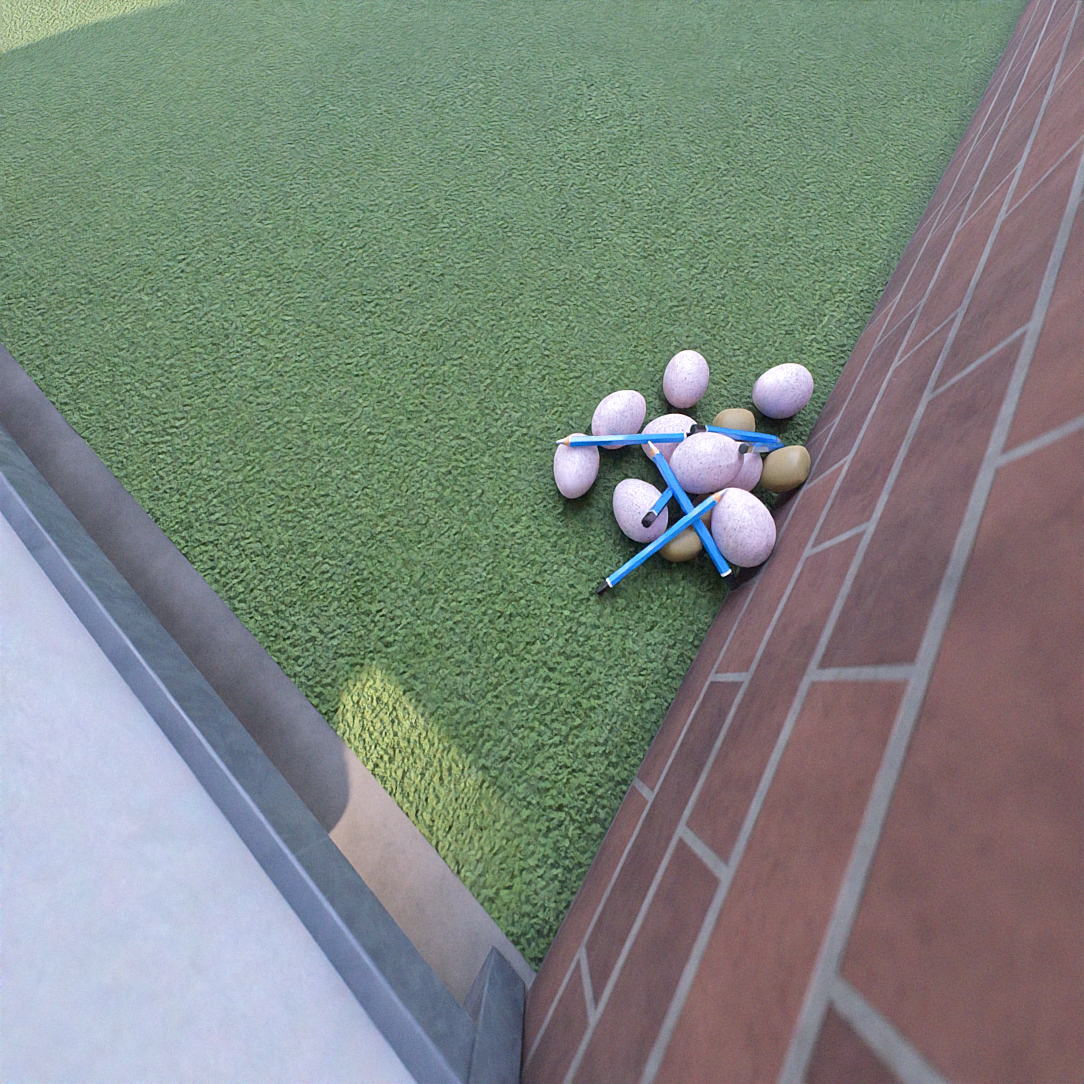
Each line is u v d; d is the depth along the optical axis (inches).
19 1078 4.54
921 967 3.87
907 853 4.56
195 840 8.45
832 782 6.06
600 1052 7.49
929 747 5.02
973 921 3.71
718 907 6.77
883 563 7.97
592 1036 7.98
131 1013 5.73
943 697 5.22
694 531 15.08
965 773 4.48
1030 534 5.42
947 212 18.89
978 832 4.06
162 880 7.39
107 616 10.89
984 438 7.37
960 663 5.28
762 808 7.13
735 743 9.16
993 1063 3.11
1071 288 7.51
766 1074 4.61
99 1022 5.42
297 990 7.67
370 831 13.47
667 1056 6.03
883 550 8.21
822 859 5.49
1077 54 14.26
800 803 6.40
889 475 9.74
